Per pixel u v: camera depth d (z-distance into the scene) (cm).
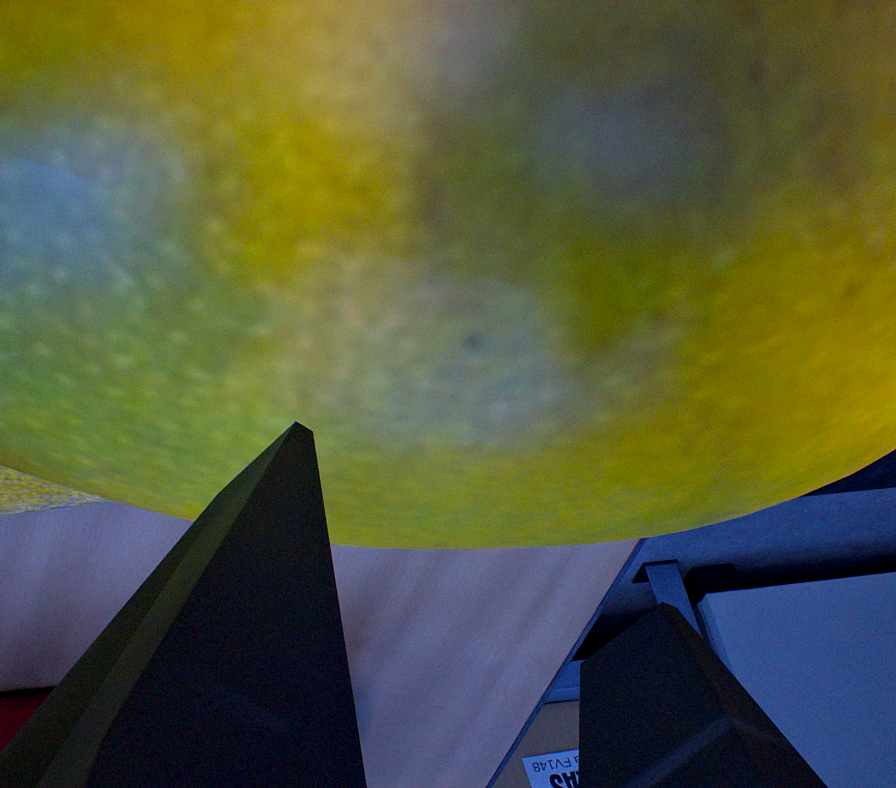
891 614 264.3
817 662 258.4
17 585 44.2
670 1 18.7
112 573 44.8
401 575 47.8
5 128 19.4
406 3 18.6
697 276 19.8
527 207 19.2
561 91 18.8
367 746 54.2
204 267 19.6
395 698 52.5
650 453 21.3
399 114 18.8
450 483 21.5
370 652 50.3
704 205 19.4
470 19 18.6
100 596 45.4
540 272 19.6
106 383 20.7
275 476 17.1
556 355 20.1
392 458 21.1
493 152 19.0
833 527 266.7
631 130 19.0
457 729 54.7
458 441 20.9
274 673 14.8
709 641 259.5
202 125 19.0
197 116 19.0
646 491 22.0
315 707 14.8
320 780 14.1
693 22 18.8
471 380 20.3
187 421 21.0
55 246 19.8
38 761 16.1
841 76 19.3
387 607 48.8
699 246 19.6
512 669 52.8
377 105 18.8
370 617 49.0
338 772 14.3
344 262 19.5
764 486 22.7
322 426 20.8
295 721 14.5
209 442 21.2
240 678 14.4
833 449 22.4
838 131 19.5
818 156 19.5
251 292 19.7
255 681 14.5
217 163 19.1
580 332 20.0
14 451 22.4
